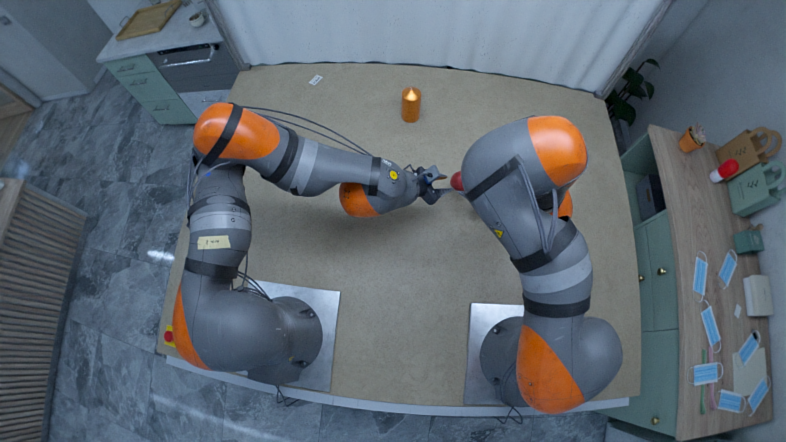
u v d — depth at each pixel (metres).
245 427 1.530
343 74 1.293
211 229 0.559
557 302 0.488
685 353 0.829
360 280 1.006
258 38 1.177
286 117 1.221
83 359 1.604
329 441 1.520
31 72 2.071
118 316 1.725
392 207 0.812
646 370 1.033
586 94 1.269
